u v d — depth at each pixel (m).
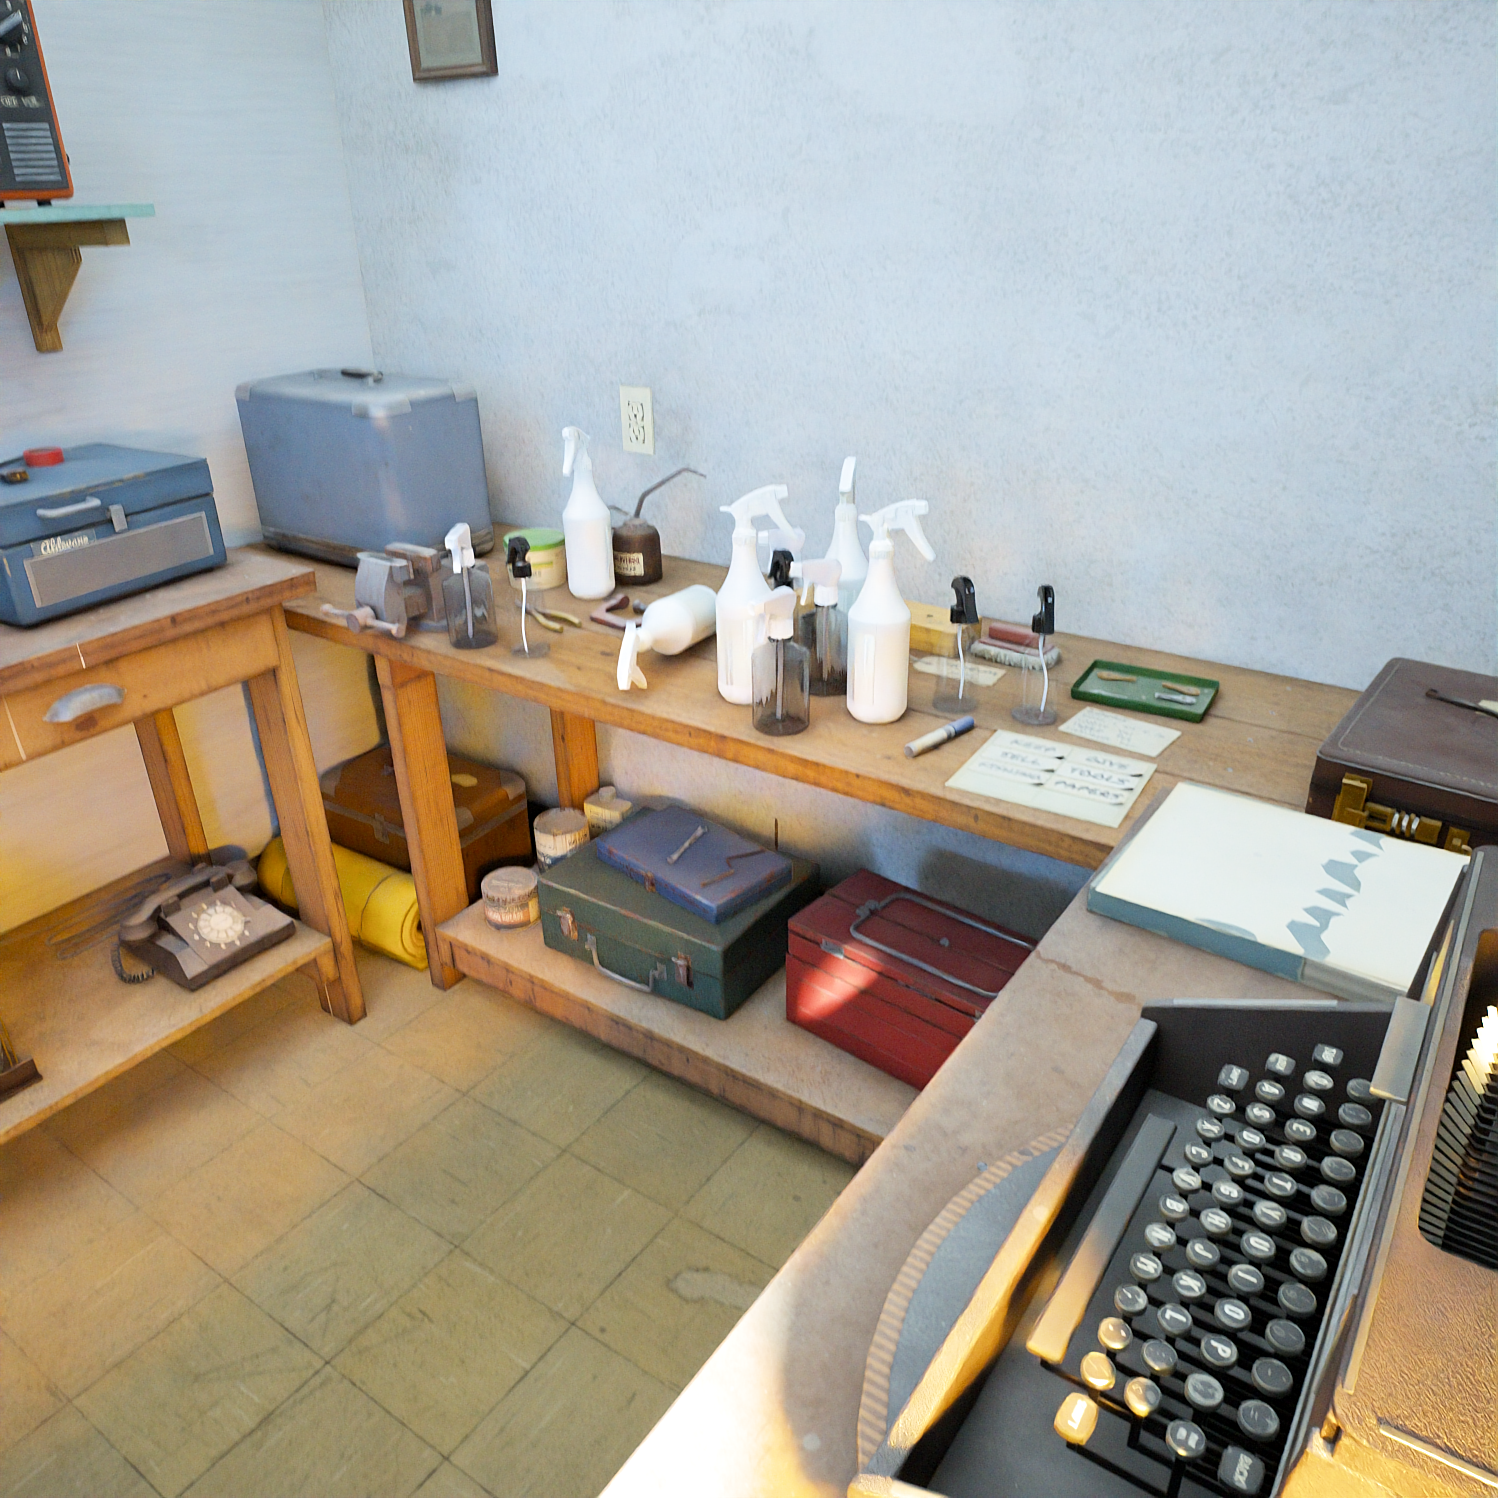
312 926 2.072
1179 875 0.927
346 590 2.010
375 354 2.430
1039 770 1.358
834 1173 1.803
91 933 2.062
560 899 2.019
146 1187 1.794
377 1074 2.020
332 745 2.594
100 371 1.991
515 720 2.619
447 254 2.208
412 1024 2.139
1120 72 1.445
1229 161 1.414
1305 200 1.384
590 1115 1.924
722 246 1.863
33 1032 1.823
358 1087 1.991
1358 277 1.383
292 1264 1.662
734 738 1.458
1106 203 1.513
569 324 2.103
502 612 1.891
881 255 1.717
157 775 2.208
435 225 2.198
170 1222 1.732
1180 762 1.373
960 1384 0.470
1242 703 1.522
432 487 2.028
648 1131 1.889
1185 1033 0.644
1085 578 1.725
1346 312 1.404
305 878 2.019
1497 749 1.170
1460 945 0.454
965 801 1.297
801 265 1.797
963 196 1.615
